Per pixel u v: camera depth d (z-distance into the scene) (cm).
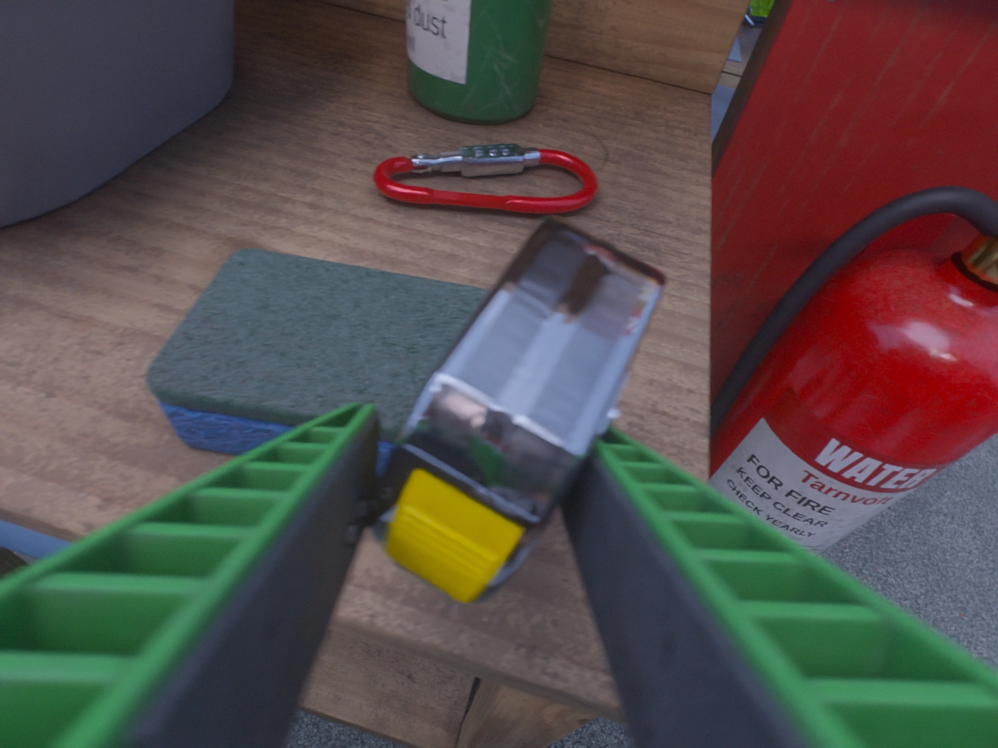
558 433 7.5
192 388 14.8
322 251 24.0
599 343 8.3
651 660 5.3
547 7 30.1
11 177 21.0
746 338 53.2
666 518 5.8
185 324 16.3
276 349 16.1
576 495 9.1
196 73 27.7
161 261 22.4
